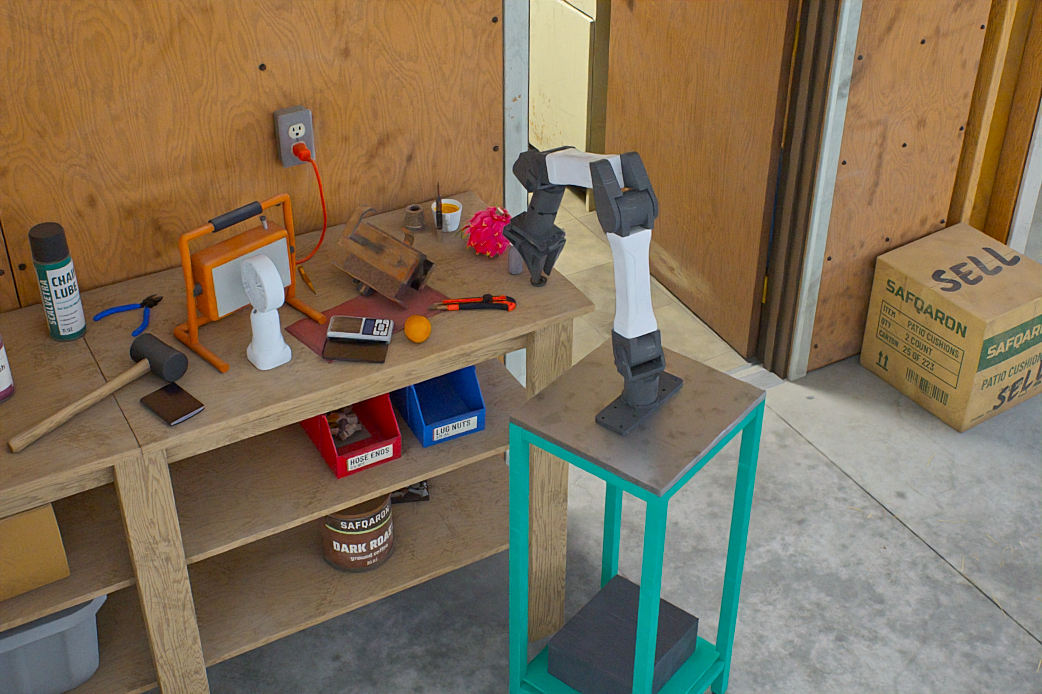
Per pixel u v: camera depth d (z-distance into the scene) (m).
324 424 2.706
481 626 3.186
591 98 4.573
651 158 4.261
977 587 3.316
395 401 2.919
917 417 3.866
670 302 4.338
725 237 3.994
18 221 2.538
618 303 2.429
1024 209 4.159
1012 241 4.211
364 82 2.767
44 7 2.368
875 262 3.924
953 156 3.865
